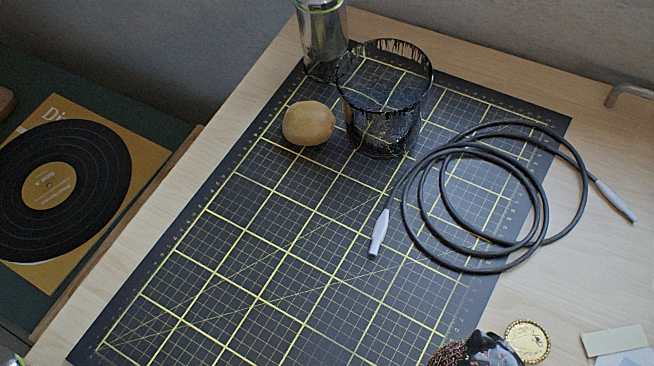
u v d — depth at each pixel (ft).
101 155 3.373
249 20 2.878
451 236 1.696
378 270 1.660
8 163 3.406
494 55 2.071
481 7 2.080
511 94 1.970
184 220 1.811
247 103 2.061
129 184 3.245
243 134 1.973
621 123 1.866
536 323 1.543
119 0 3.388
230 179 1.878
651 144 1.814
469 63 2.062
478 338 1.048
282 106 2.025
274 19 2.765
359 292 1.630
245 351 1.571
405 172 1.811
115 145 3.403
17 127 3.579
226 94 3.669
